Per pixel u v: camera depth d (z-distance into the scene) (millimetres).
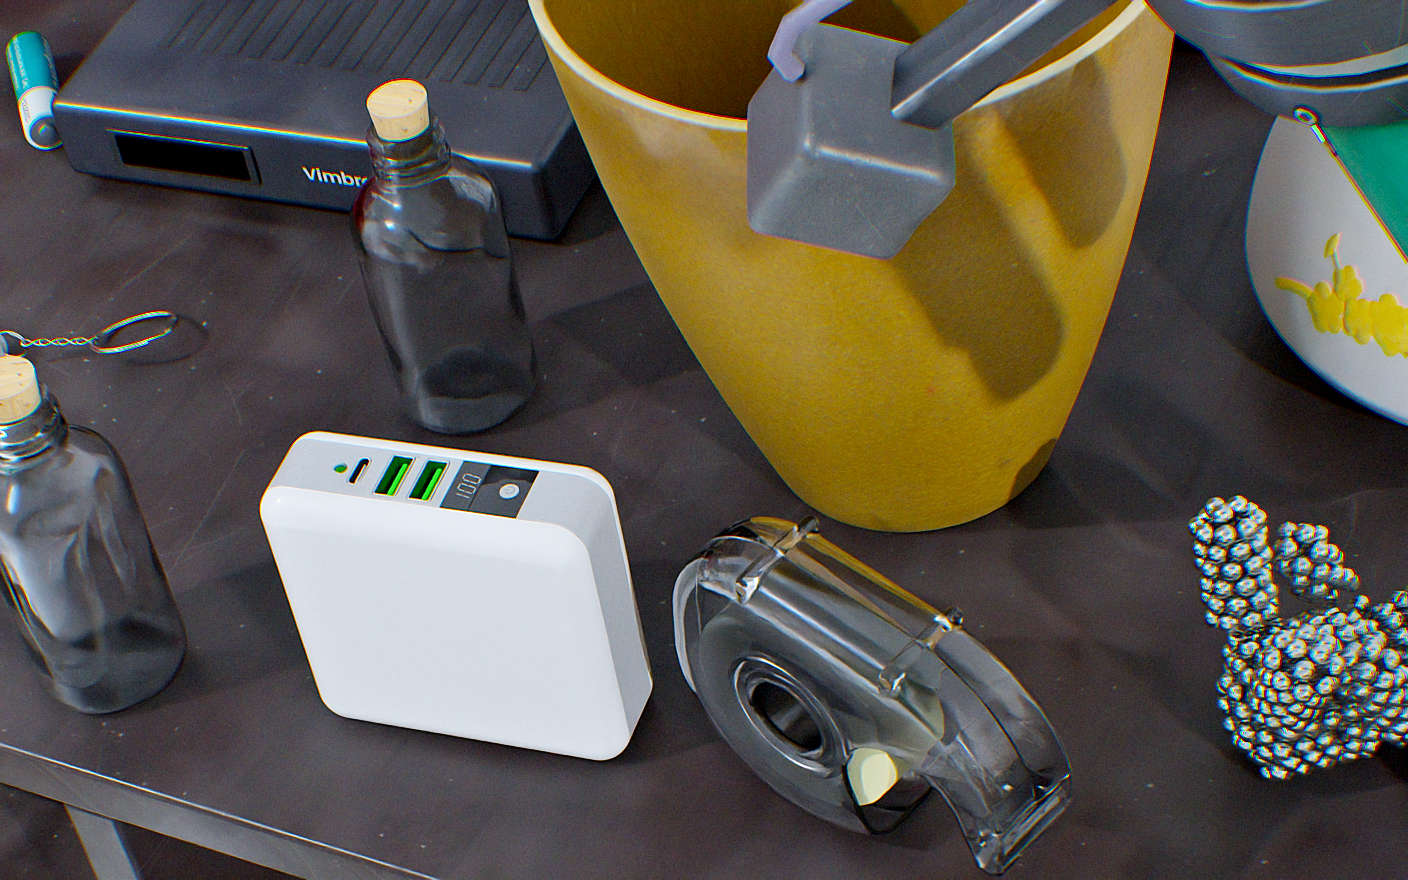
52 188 924
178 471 827
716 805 716
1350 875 672
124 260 894
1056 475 771
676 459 797
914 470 731
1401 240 389
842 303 671
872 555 762
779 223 429
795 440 732
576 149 858
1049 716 718
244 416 837
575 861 712
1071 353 715
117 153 903
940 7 758
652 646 754
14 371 707
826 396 705
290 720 757
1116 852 688
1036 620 739
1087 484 767
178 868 803
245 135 876
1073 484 767
